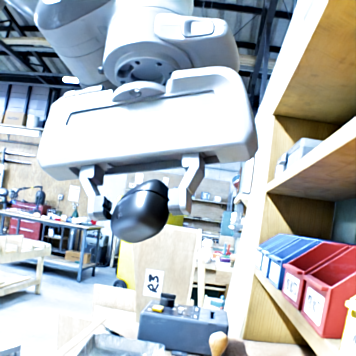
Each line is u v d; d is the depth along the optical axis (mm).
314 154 499
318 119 989
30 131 8579
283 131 1012
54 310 4297
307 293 420
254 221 1562
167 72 423
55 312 4225
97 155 391
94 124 406
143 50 406
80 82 561
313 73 705
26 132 8561
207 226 8736
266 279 755
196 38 393
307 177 632
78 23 449
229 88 373
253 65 6322
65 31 455
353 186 652
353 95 771
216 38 390
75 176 421
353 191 719
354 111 870
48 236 8469
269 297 977
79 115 419
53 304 4548
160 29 400
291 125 1012
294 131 1010
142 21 406
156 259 1133
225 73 376
